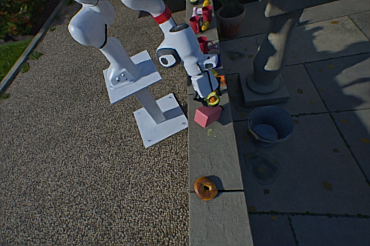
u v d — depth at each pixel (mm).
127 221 1159
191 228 668
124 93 947
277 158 1241
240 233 627
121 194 1262
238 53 1863
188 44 544
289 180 1156
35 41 2827
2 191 1510
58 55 2512
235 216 656
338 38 1666
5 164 1659
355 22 1714
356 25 1698
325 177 1122
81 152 1536
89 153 1511
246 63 1767
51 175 1482
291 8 781
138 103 1683
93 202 1278
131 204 1210
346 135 1221
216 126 867
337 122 1278
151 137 1438
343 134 1229
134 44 2229
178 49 563
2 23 2966
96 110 1765
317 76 1508
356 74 1439
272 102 1438
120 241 1109
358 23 1703
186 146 1341
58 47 2634
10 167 1627
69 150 1578
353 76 1436
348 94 1368
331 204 1049
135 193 1243
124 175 1332
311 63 1590
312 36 1752
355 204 1029
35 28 3067
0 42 3108
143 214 1159
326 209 1042
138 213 1169
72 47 2546
